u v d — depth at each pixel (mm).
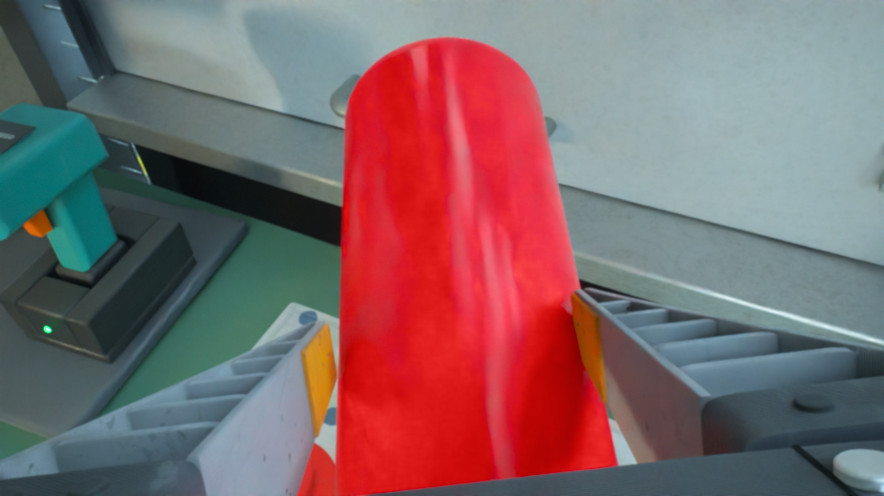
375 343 174
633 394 128
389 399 163
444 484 146
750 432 80
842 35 434
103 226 572
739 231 563
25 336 604
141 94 775
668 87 509
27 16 877
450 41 231
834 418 80
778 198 526
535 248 188
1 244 690
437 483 147
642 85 517
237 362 147
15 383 569
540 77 553
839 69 447
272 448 124
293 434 139
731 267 537
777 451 70
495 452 149
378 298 181
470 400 156
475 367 161
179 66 752
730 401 88
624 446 515
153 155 942
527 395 158
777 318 508
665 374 105
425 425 155
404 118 213
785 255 541
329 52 639
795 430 78
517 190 198
